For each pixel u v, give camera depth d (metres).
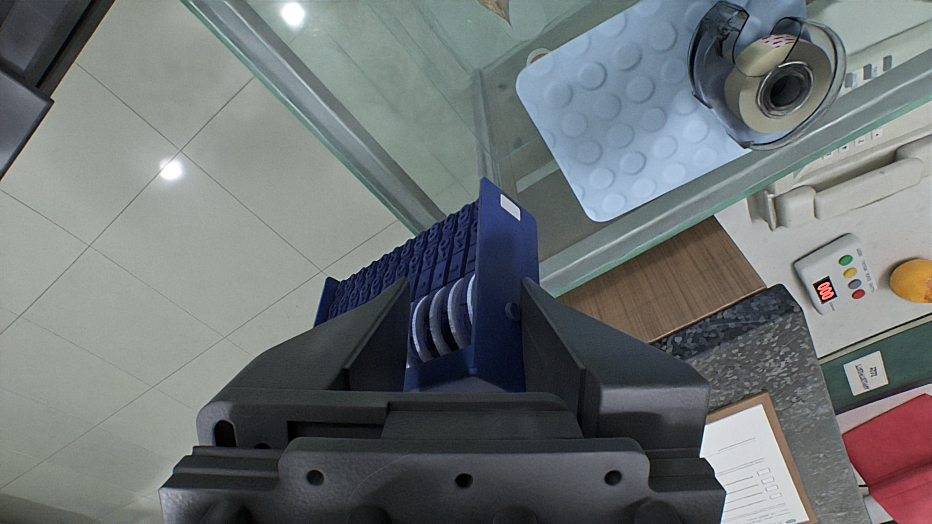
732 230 0.633
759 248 0.654
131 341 1.866
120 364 1.960
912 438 0.895
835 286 0.666
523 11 0.620
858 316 0.754
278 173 1.402
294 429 0.074
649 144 0.301
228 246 1.569
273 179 1.414
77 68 1.178
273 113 1.283
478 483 0.060
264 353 0.090
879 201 0.589
